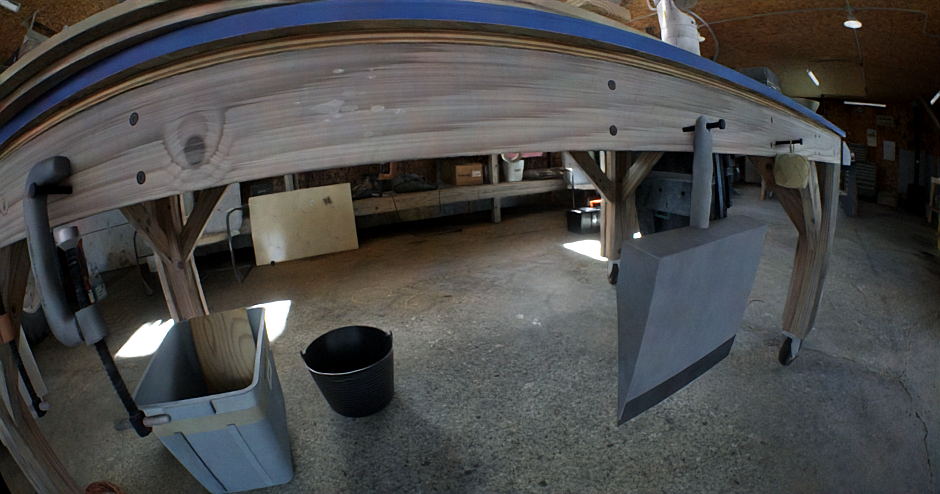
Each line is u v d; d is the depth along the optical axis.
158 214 0.947
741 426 0.793
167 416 0.141
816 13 2.010
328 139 0.211
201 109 0.166
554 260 2.599
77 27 0.060
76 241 0.106
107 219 2.369
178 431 0.476
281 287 2.207
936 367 0.465
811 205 0.726
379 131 0.225
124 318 1.433
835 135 0.699
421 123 0.235
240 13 0.151
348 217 3.154
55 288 0.091
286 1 0.161
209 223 2.374
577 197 5.723
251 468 0.607
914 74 1.868
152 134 0.151
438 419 1.025
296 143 0.203
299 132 0.202
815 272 0.830
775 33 2.960
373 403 1.013
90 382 0.707
